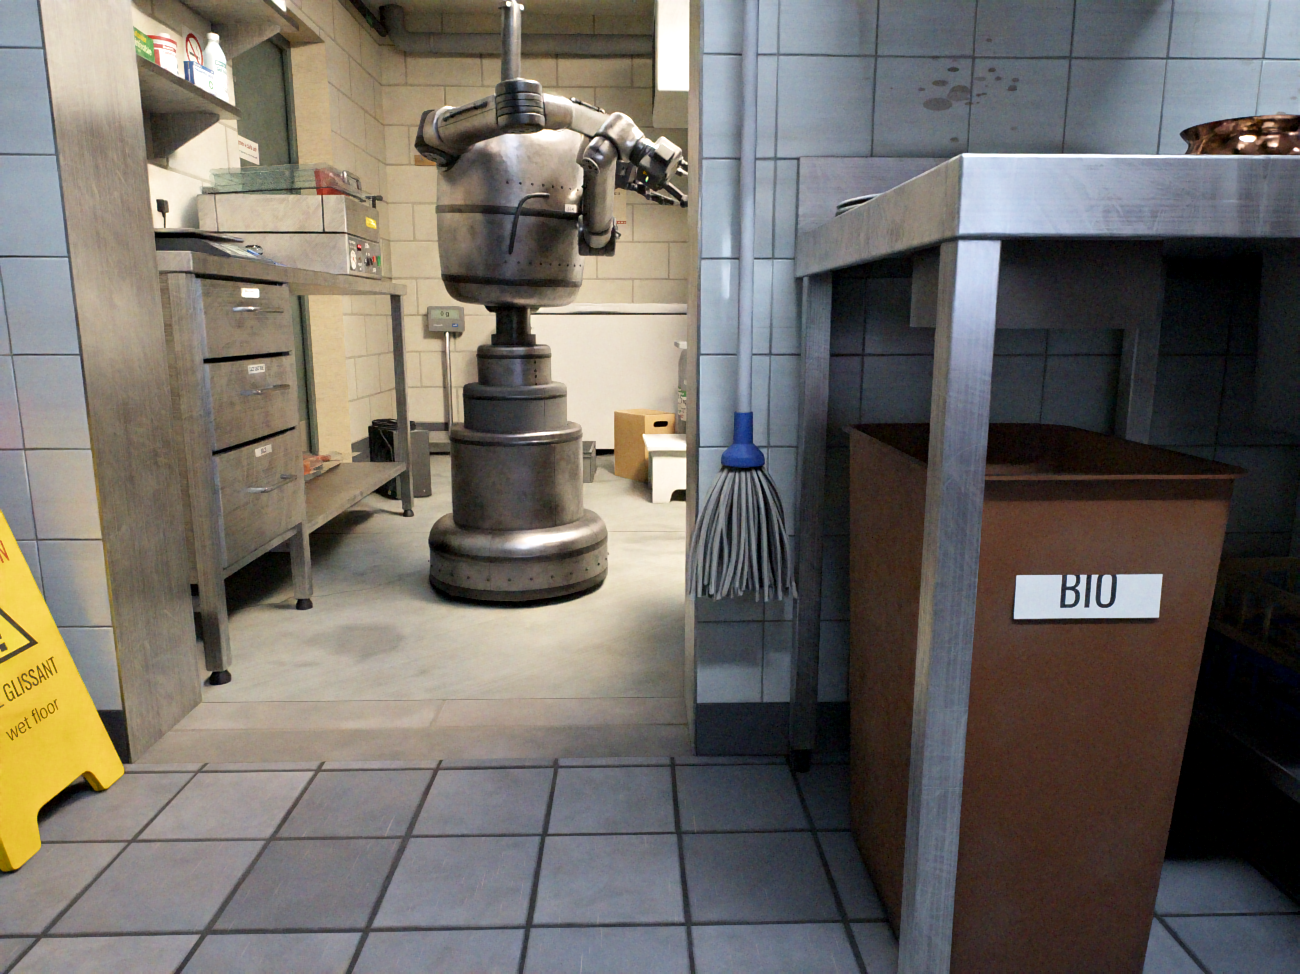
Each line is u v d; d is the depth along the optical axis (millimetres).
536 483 2395
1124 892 973
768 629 1532
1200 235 718
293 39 4242
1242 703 1294
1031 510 872
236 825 1359
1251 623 1407
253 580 2632
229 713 1745
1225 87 1385
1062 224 713
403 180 5356
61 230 1376
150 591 1606
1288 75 1384
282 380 2165
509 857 1277
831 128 1380
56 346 1409
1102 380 1467
